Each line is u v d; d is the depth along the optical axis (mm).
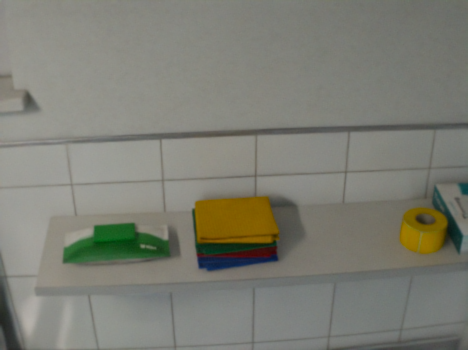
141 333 1732
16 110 1351
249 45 1387
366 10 1370
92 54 1362
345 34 1393
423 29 1401
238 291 1691
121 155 1475
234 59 1399
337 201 1587
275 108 1462
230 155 1501
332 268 1375
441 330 1839
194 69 1401
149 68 1390
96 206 1532
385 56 1425
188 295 1683
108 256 1355
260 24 1366
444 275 1737
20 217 1527
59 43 1342
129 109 1431
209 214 1425
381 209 1564
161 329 1731
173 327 1731
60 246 1433
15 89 1380
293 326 1768
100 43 1352
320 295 1724
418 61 1437
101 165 1482
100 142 1455
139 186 1517
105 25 1334
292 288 1703
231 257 1390
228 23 1359
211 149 1490
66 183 1496
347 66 1429
